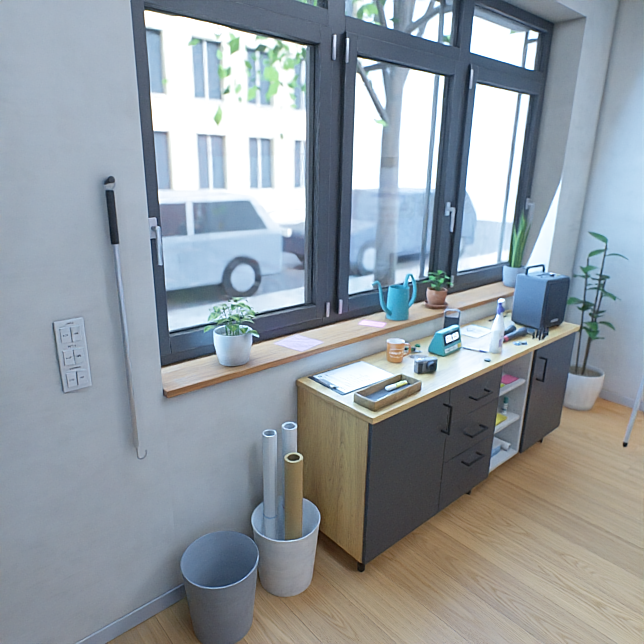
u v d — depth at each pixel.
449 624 1.902
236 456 2.014
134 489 1.739
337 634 1.854
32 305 1.389
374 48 2.227
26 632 1.599
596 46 3.237
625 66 3.337
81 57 1.328
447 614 1.945
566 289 2.851
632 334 3.603
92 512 1.654
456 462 2.342
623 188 3.477
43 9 1.249
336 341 2.223
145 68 1.608
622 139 3.428
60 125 1.332
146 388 1.679
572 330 2.898
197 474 1.905
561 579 2.122
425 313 2.685
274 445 1.917
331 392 2.011
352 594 2.030
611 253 3.392
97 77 1.364
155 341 1.661
